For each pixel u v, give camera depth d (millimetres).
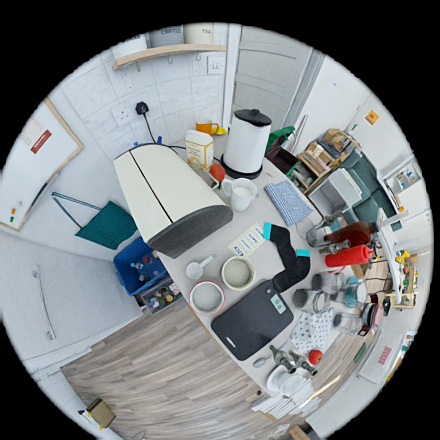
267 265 357
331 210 1273
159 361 987
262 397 827
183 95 298
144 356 992
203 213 227
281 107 685
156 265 1247
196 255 363
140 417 652
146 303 978
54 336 184
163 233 200
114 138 308
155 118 340
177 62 149
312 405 653
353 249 240
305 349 281
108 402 664
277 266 356
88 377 769
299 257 358
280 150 1093
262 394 853
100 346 969
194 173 307
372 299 976
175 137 481
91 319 462
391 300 868
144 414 689
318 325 296
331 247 297
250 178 421
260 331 293
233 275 342
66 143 176
